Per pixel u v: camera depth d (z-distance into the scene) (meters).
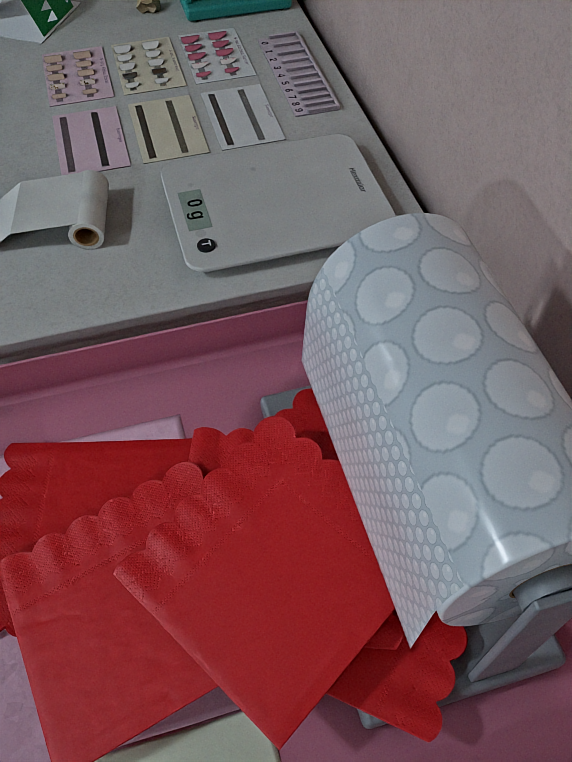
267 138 0.816
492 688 0.482
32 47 0.929
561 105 0.504
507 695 0.490
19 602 0.508
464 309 0.407
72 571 0.515
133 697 0.457
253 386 0.643
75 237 0.694
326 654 0.448
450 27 0.631
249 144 0.809
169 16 0.979
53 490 0.575
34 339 0.643
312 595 0.469
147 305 0.665
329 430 0.508
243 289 0.678
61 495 0.573
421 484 0.375
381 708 0.458
